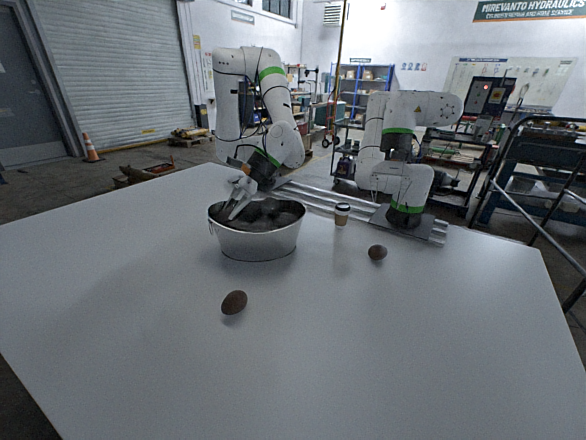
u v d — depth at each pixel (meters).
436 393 0.553
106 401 0.515
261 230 0.862
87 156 4.671
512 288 0.846
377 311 0.740
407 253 0.991
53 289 0.762
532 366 0.615
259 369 0.582
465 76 7.115
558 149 2.504
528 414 0.525
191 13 5.565
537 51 6.265
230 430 0.482
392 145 0.845
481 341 0.668
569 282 2.215
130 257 0.903
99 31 4.344
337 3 7.488
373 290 0.812
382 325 0.699
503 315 0.746
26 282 0.782
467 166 4.822
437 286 0.840
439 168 4.910
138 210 1.199
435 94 0.810
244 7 6.648
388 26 7.581
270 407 0.517
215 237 1.032
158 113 5.547
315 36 8.732
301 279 0.842
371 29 7.828
